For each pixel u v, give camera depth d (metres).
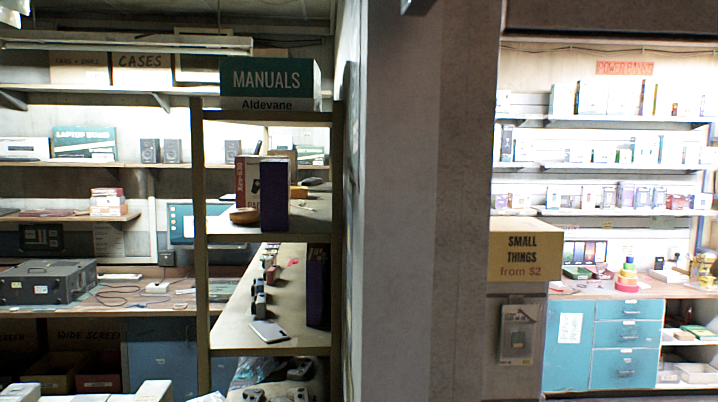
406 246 0.690
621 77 3.669
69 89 3.123
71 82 3.084
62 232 3.537
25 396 1.231
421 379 0.721
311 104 1.477
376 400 0.720
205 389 1.412
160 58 3.100
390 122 0.663
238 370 1.979
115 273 3.587
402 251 0.690
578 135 3.689
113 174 3.411
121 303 3.080
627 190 3.598
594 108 3.433
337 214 1.366
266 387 1.880
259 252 2.575
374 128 0.663
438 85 0.661
